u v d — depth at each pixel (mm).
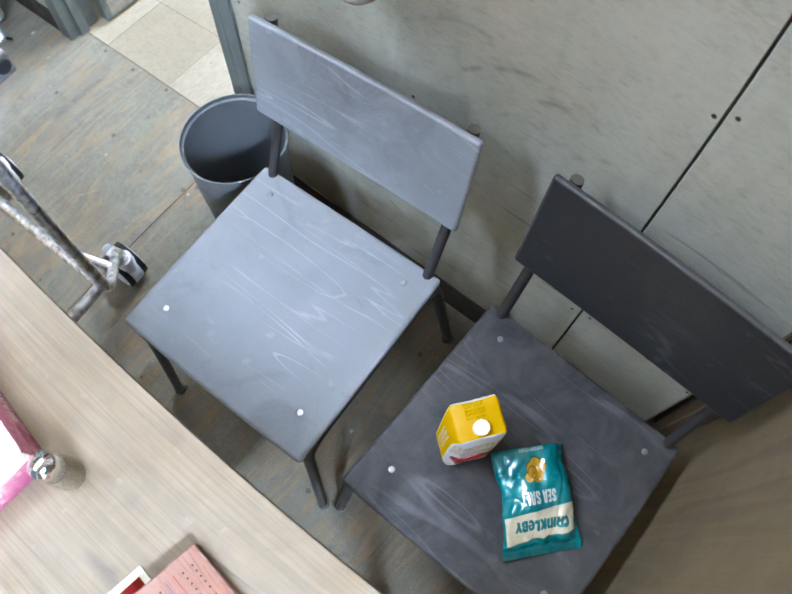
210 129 1364
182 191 1712
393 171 958
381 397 1496
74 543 666
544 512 926
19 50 1938
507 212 1099
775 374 735
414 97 1017
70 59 1912
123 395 733
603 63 711
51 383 738
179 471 699
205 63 1890
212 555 665
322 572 659
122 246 1528
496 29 782
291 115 1016
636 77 693
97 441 711
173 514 681
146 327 1082
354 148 977
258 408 1028
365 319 1087
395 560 1355
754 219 727
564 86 782
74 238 1660
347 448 1450
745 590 608
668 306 795
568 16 691
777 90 577
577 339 1280
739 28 556
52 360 749
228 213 1166
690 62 627
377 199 1402
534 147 917
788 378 723
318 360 1059
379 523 1386
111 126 1803
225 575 657
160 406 728
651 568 898
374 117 892
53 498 685
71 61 1909
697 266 866
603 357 1262
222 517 680
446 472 989
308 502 1404
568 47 727
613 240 787
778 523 639
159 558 662
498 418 828
